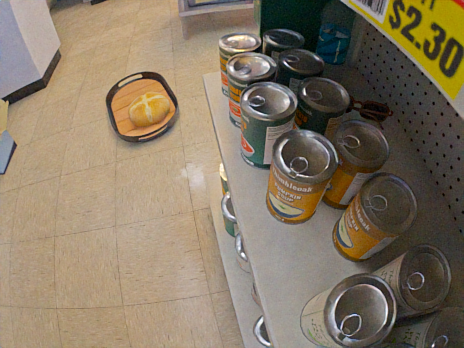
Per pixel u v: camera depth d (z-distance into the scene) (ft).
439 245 1.108
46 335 2.094
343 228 1.029
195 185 3.292
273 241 1.160
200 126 3.821
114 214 3.056
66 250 2.753
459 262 1.042
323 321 0.659
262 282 1.060
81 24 6.594
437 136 1.245
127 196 3.197
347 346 0.610
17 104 4.451
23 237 2.783
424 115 1.316
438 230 1.155
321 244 1.148
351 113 1.600
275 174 0.984
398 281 0.707
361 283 0.716
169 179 3.337
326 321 0.660
